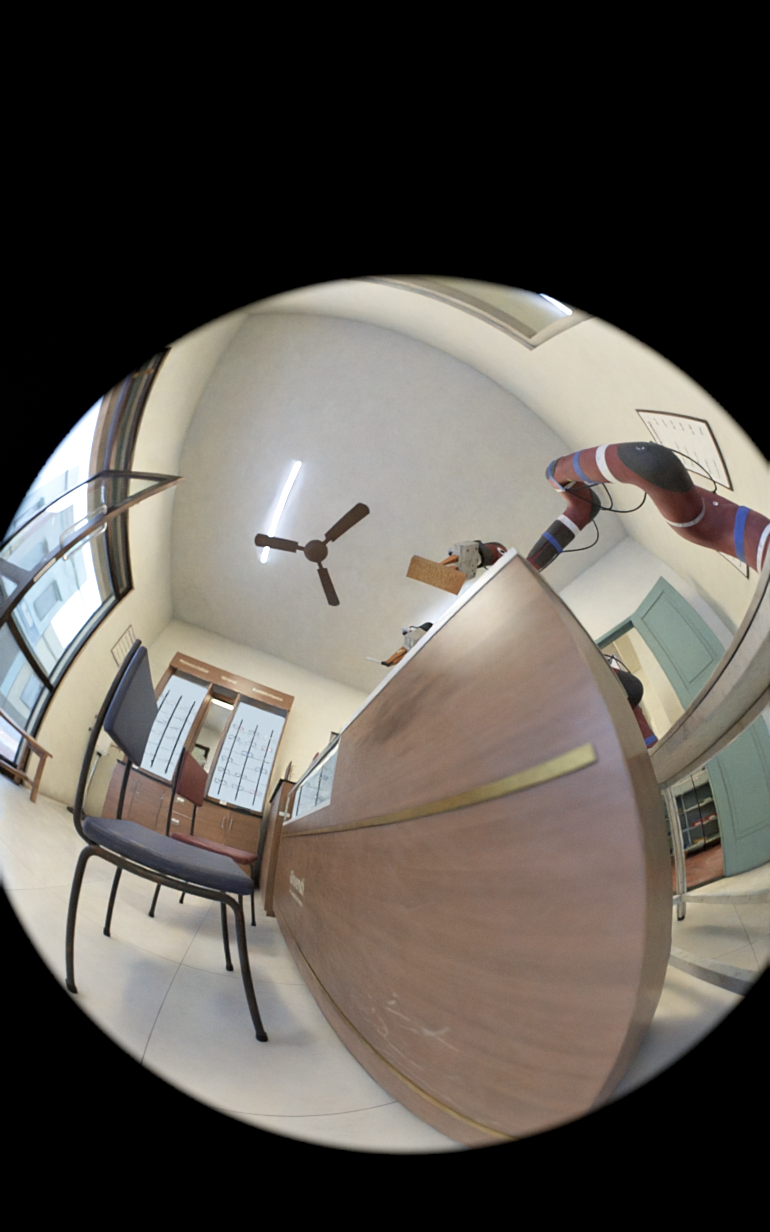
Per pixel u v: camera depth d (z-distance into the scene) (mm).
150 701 482
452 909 195
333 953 344
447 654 368
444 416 1012
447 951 172
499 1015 93
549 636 212
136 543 1088
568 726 171
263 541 1600
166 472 825
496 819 201
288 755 2959
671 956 161
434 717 343
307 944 477
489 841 197
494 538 1969
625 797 115
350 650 3353
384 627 3012
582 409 429
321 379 630
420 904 232
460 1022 109
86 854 132
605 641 1785
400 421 1071
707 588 739
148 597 1757
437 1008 136
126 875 616
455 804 248
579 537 1753
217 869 344
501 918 151
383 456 1358
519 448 1162
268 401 701
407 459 1383
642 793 143
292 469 1369
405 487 1613
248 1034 144
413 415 1020
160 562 1663
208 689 2441
